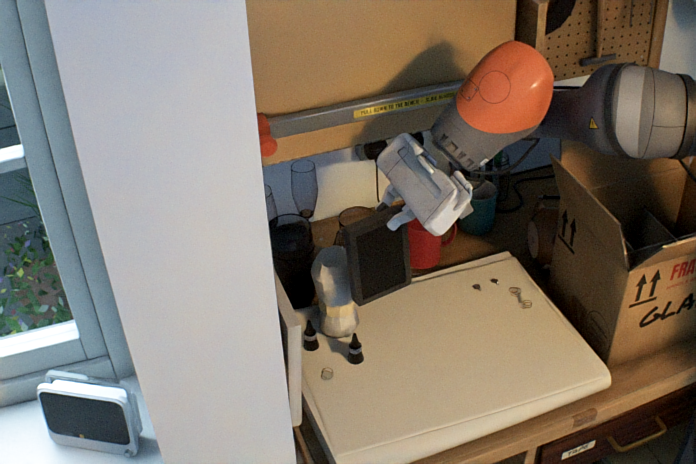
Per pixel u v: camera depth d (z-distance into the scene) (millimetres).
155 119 863
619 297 1336
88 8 769
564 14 1688
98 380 1266
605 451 1445
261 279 1036
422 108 1460
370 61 1370
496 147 1217
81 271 1310
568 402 1344
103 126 846
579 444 1391
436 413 1305
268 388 1152
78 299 1338
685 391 1435
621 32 1812
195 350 1065
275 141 1293
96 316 1371
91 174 872
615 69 1121
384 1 1317
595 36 1792
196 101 869
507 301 1514
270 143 1286
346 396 1343
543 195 1855
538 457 1385
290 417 1203
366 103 1368
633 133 1104
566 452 1389
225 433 1175
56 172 1198
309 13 1285
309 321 1404
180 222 947
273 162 1416
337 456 1243
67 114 1138
